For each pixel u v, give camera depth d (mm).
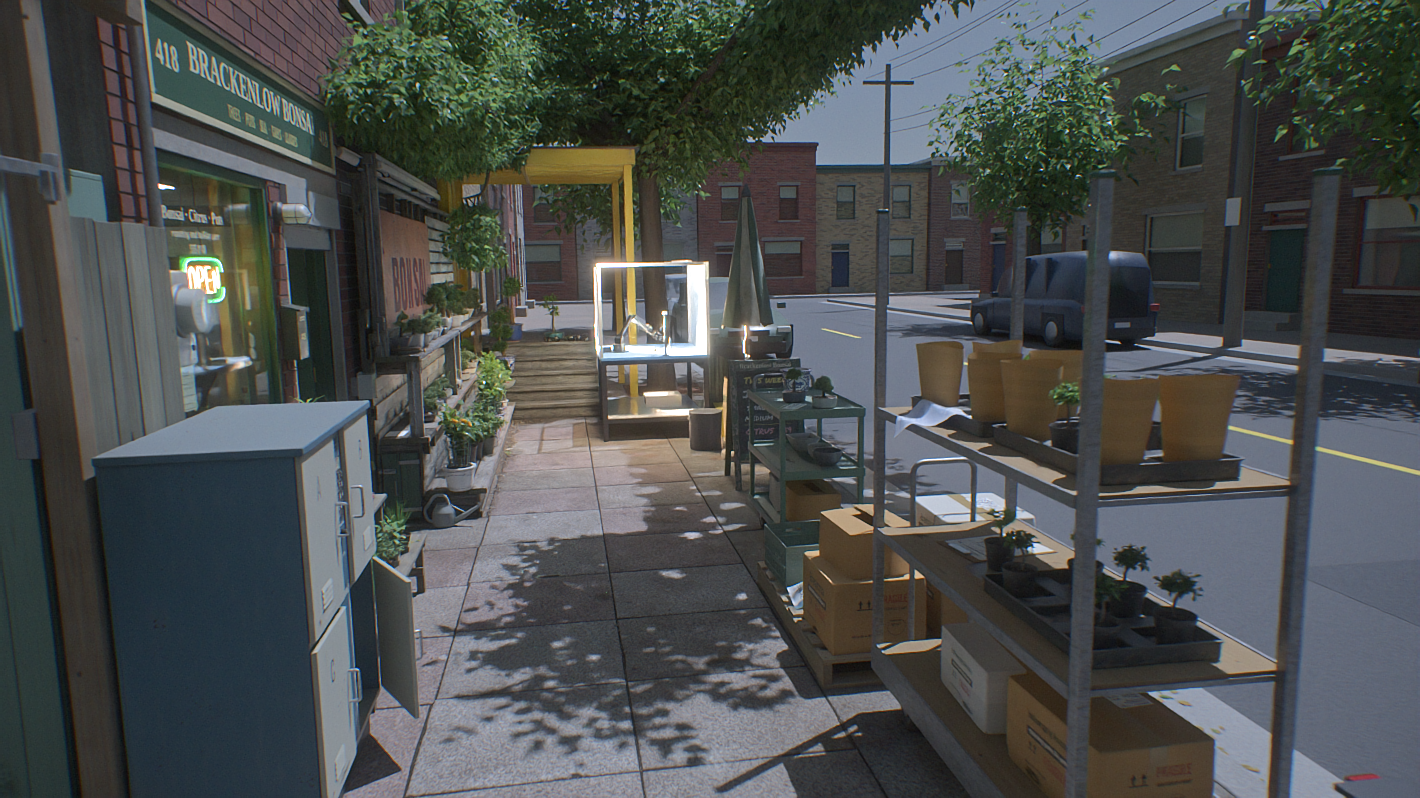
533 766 3074
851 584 3568
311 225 4949
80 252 2366
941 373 3023
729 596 4585
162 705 2428
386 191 6642
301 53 4950
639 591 4679
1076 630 2014
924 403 3025
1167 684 2098
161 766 2451
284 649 2457
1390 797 1620
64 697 2493
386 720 3409
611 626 4238
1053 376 2438
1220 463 2118
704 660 3857
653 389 12026
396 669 3181
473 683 3690
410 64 5421
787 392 5299
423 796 2925
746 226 7451
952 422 2839
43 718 2474
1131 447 2088
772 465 5090
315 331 5536
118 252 2565
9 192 2189
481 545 5513
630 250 10271
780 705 3458
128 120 2925
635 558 5203
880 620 3352
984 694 2701
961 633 2962
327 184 5353
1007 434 2510
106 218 2813
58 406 2271
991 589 2603
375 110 5267
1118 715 2347
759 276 7484
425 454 6103
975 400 2695
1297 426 2038
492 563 5165
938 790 2897
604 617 4345
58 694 2471
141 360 2669
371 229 5714
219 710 2454
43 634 2443
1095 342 1911
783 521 4967
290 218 4349
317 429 2639
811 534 4718
